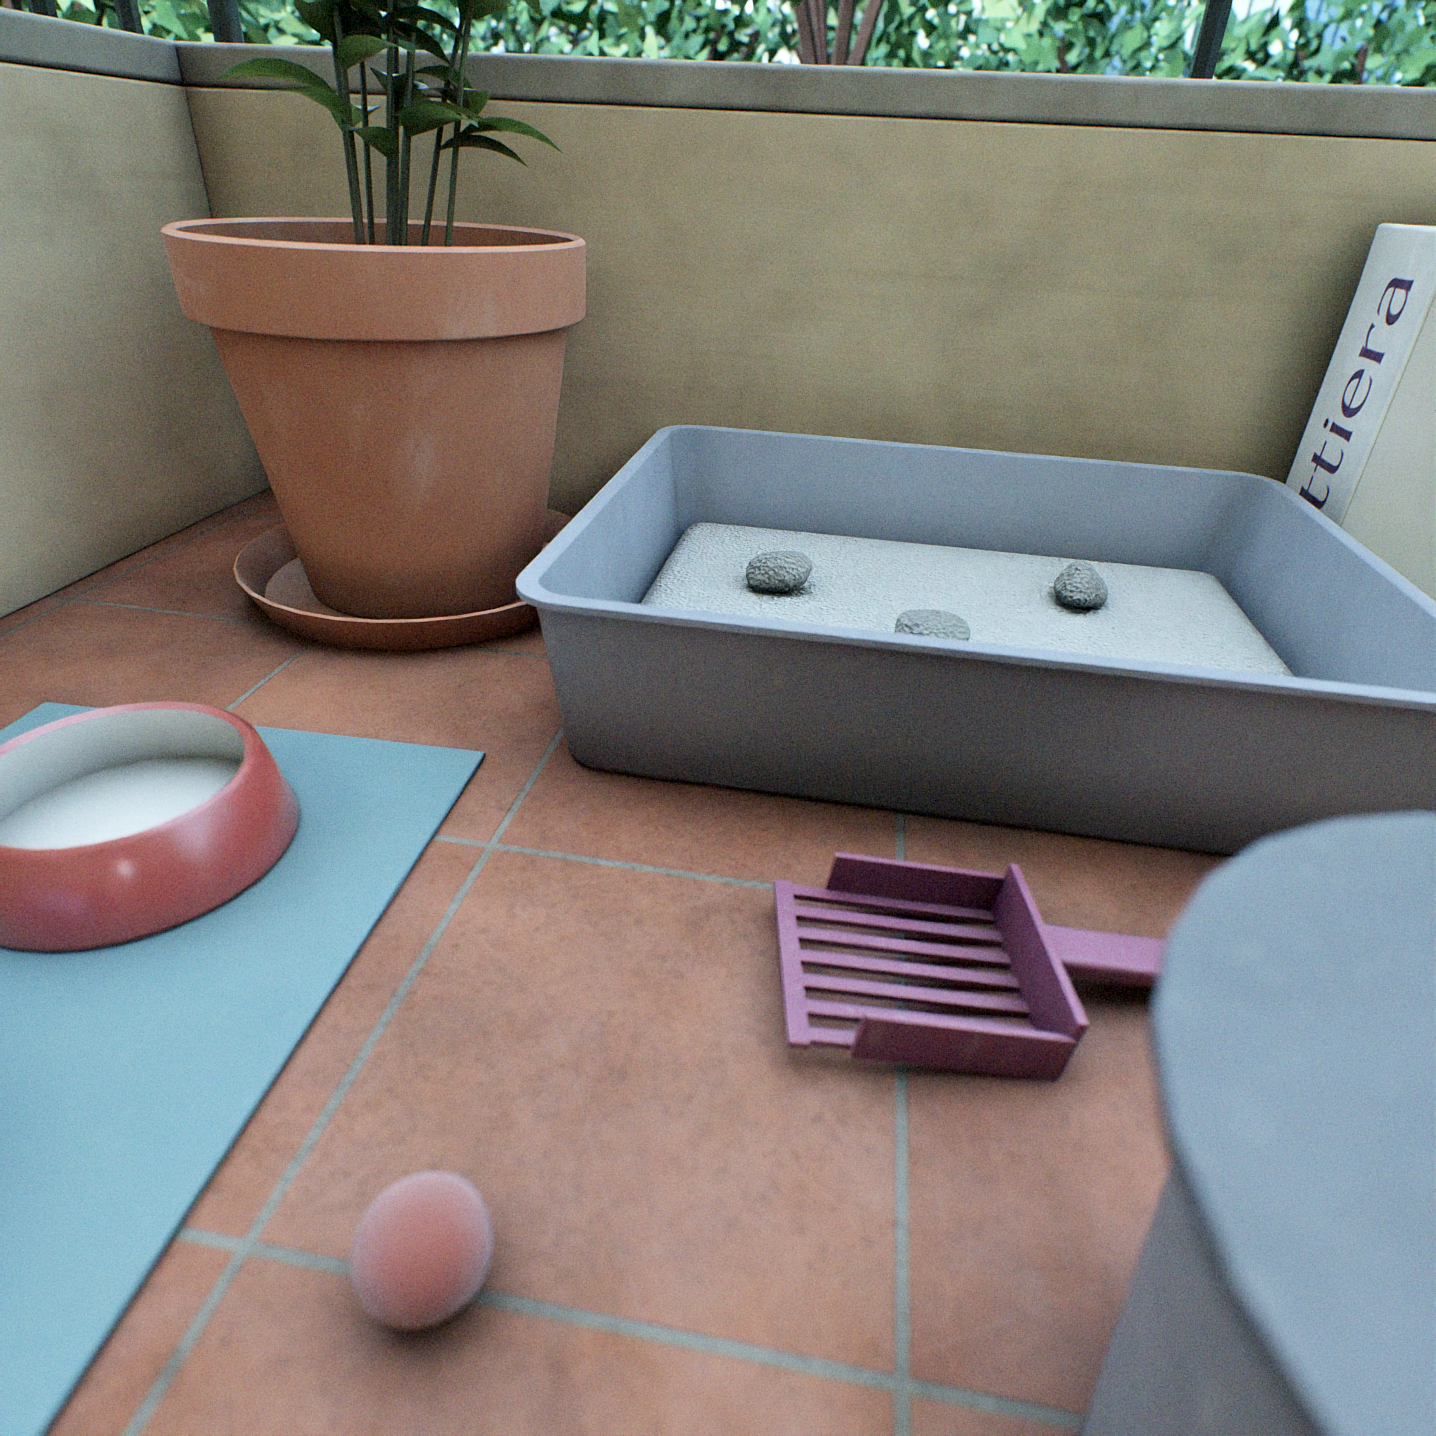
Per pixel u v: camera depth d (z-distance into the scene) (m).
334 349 0.529
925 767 0.466
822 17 4.132
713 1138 0.320
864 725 0.457
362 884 0.418
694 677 0.458
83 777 0.465
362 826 0.454
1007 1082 0.346
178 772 0.472
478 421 0.582
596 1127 0.322
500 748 0.526
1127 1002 0.382
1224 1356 0.138
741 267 0.739
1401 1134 0.127
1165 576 0.697
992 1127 0.329
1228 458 0.749
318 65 0.717
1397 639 0.497
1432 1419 0.100
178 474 0.785
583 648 0.459
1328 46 4.593
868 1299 0.276
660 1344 0.263
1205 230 0.674
